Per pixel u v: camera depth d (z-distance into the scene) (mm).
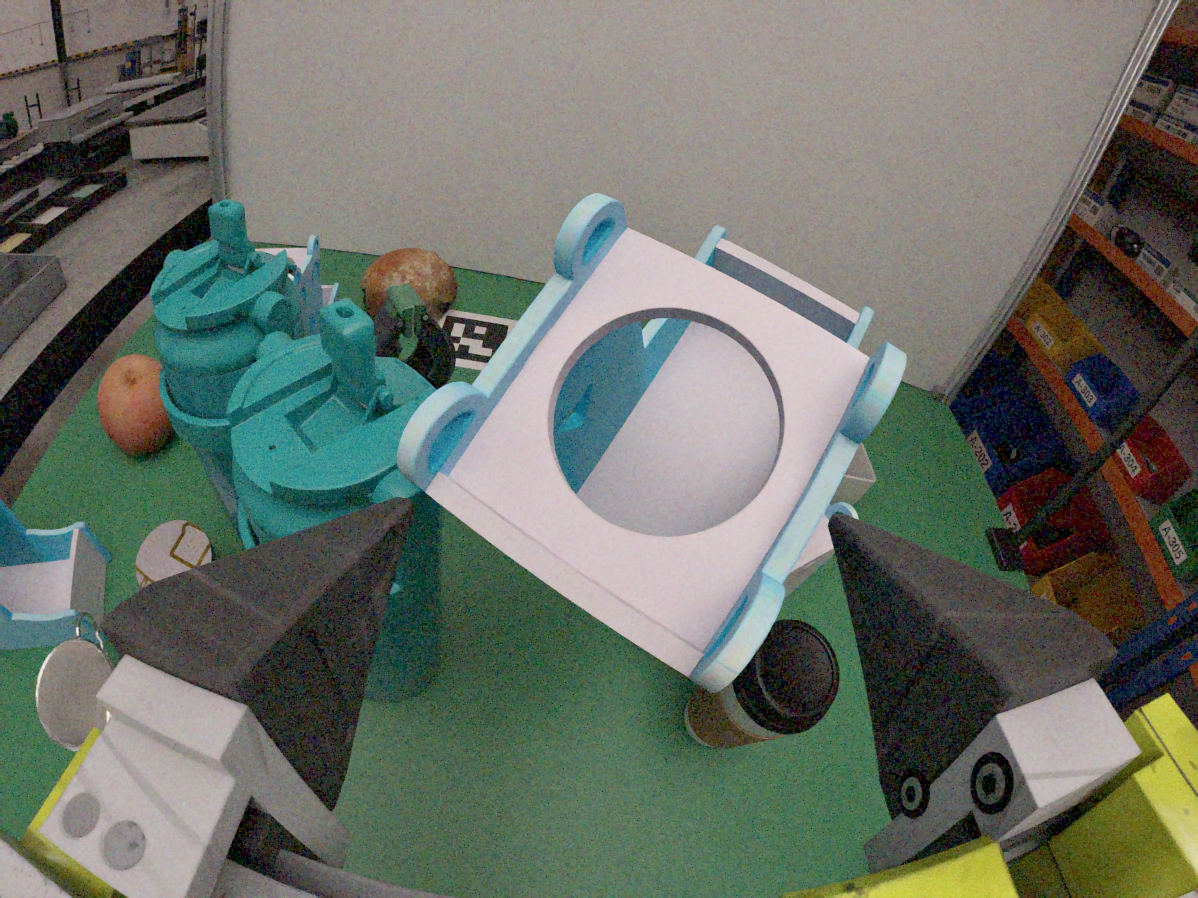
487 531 98
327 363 154
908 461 559
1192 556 442
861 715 326
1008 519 1009
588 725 294
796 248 560
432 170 511
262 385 141
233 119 435
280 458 132
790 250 562
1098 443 741
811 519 89
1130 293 899
